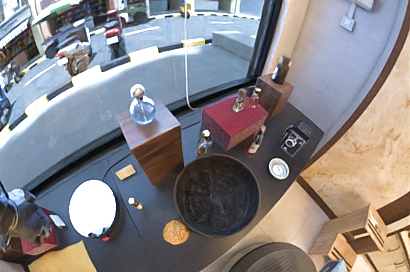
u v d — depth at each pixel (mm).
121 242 357
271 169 561
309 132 518
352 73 605
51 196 384
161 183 507
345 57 596
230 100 668
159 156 401
